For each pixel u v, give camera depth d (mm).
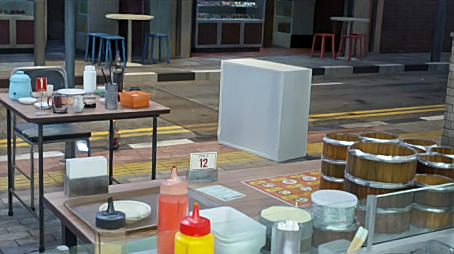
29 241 3810
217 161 5662
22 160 5419
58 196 2191
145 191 2238
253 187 2378
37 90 3474
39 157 3543
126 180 5014
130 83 9456
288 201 2244
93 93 4205
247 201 2229
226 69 6107
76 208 2078
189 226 1282
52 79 4650
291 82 5656
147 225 1964
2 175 4997
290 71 5622
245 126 6004
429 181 1906
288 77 5620
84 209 2072
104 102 3857
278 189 2368
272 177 2510
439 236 1764
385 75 11557
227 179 2463
